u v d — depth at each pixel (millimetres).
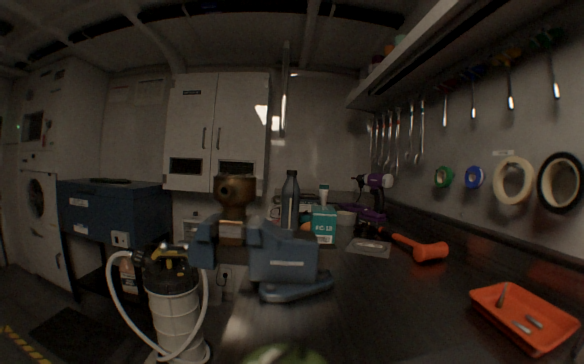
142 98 1545
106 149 1554
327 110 1586
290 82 1571
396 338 248
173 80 1266
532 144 293
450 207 580
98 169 1546
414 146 811
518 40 276
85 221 1041
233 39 1213
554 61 195
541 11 180
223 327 1284
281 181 1599
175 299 819
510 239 338
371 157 1270
